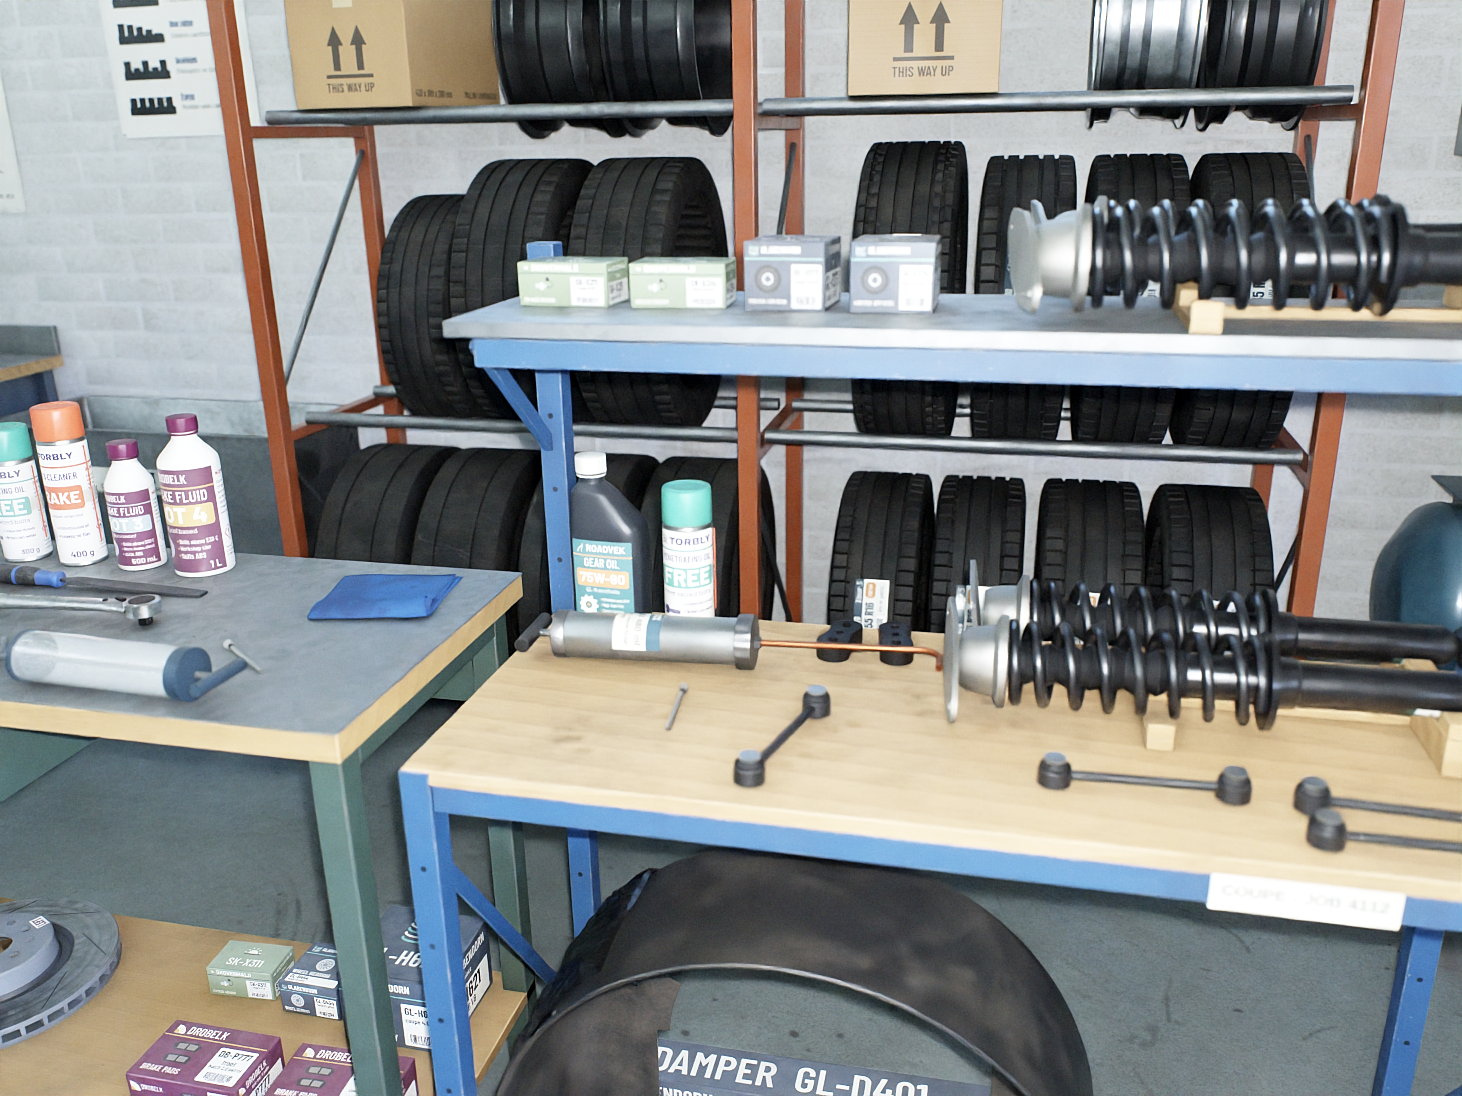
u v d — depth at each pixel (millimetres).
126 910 2480
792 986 2227
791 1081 1787
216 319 3600
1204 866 1098
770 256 1316
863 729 1339
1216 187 2384
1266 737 1306
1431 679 1238
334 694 1353
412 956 1794
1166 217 1146
